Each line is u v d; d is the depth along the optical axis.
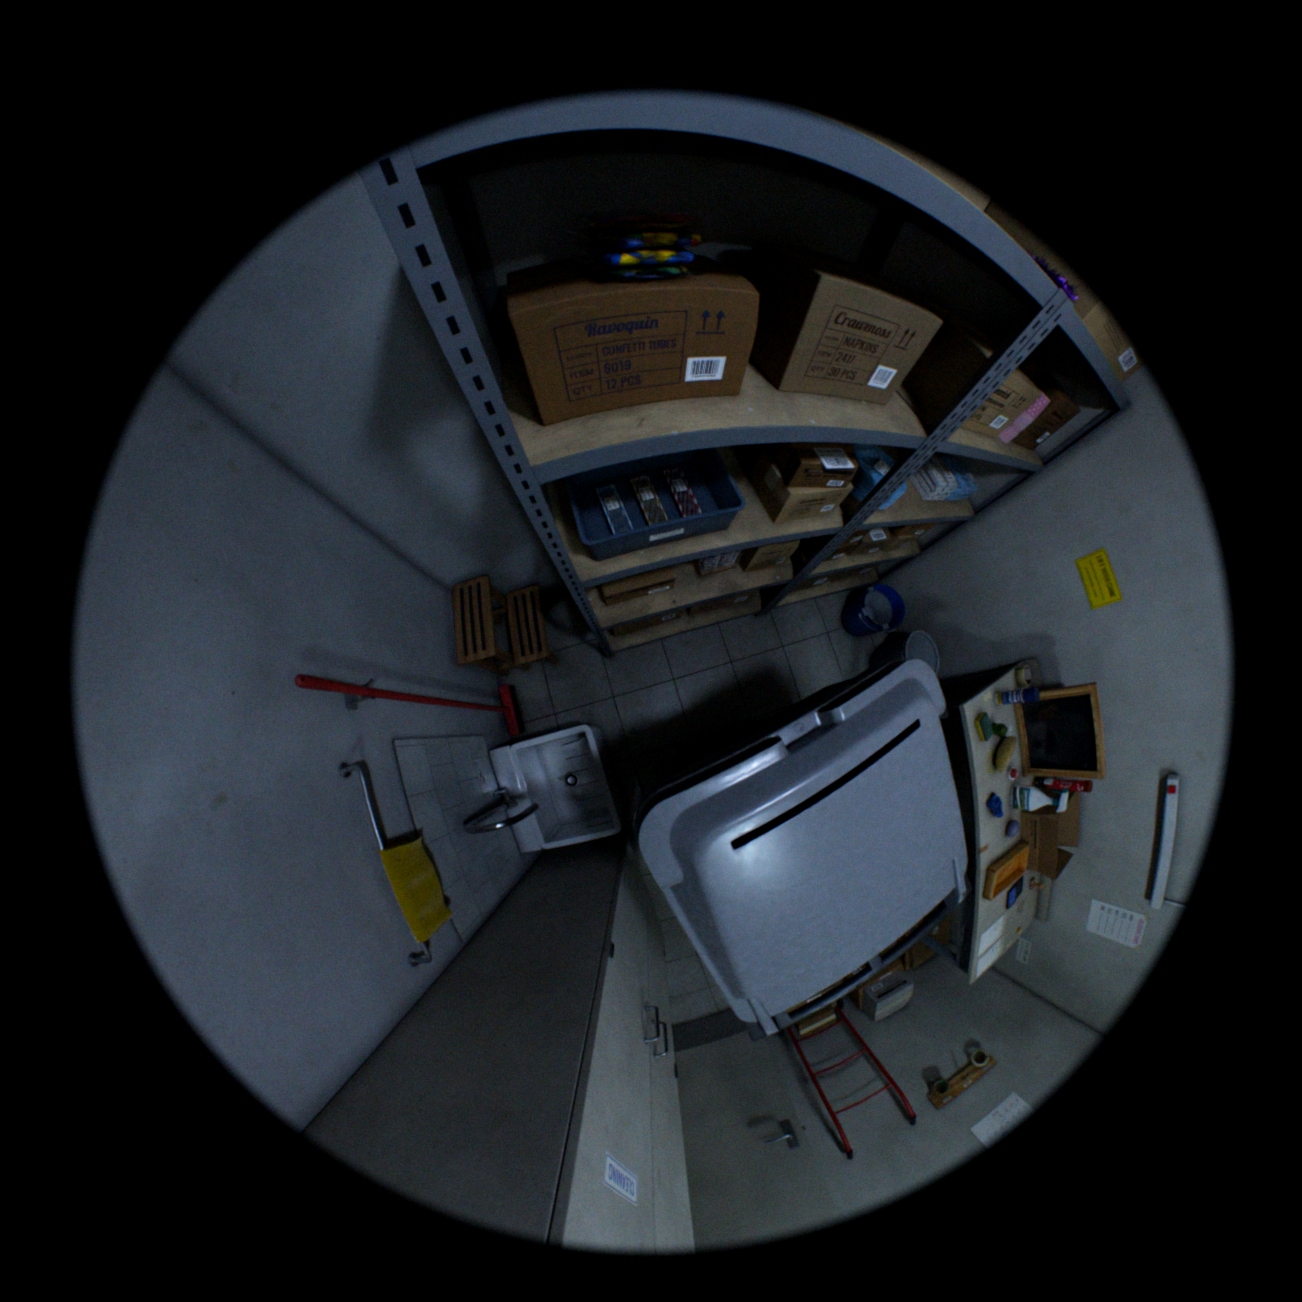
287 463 0.388
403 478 0.667
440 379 0.451
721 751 0.717
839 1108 0.549
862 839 0.534
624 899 0.959
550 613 1.776
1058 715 0.634
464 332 0.168
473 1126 0.126
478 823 0.962
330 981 0.241
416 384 0.431
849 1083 0.679
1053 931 0.530
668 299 0.238
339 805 0.481
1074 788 0.562
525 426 0.405
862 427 0.430
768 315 0.335
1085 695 0.508
